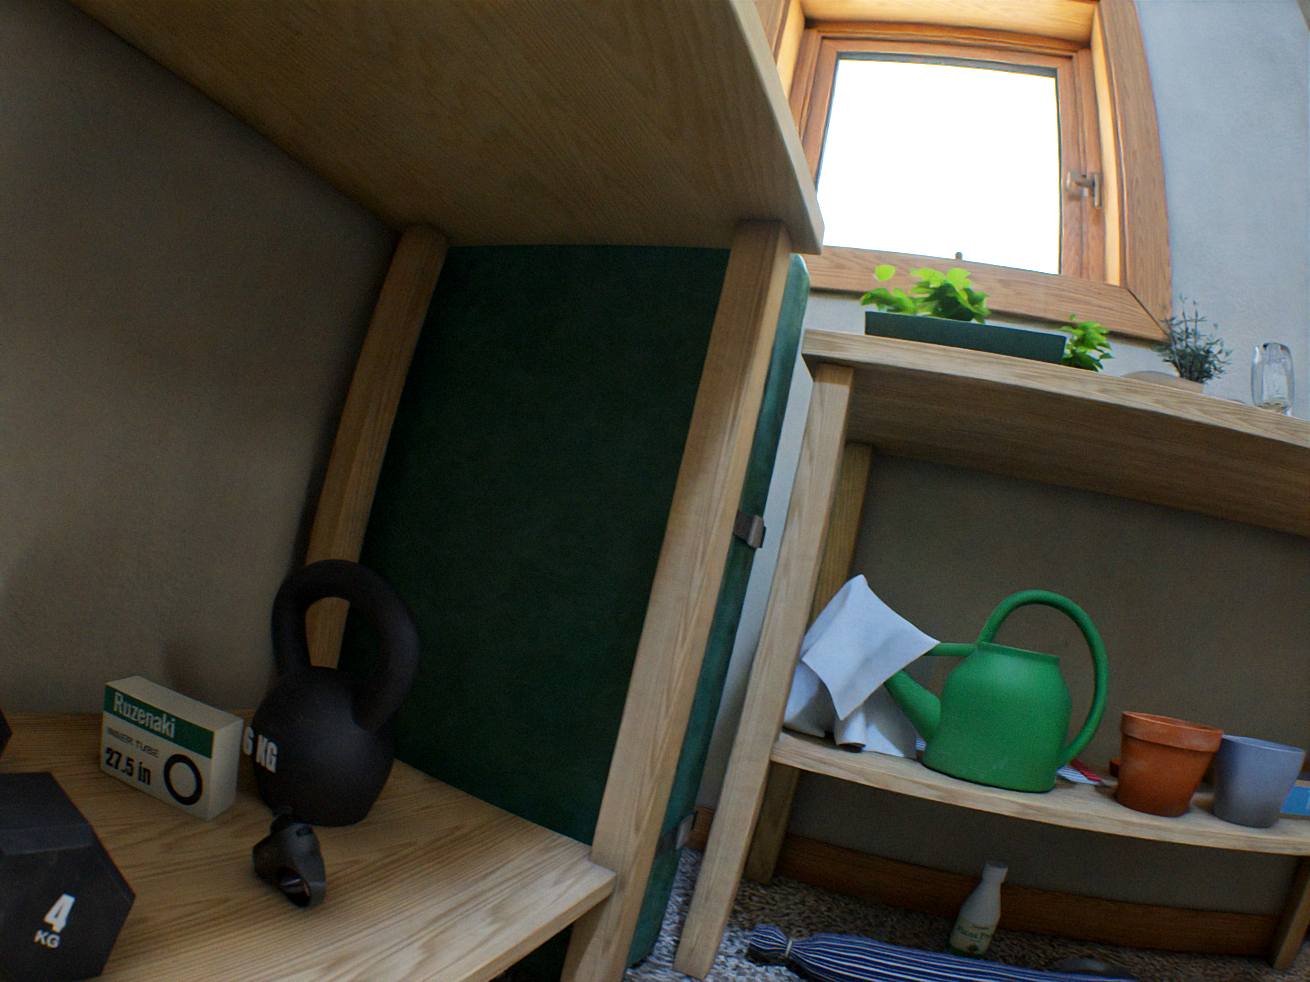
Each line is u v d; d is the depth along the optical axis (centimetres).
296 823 36.2
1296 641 86.1
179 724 40.6
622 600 66.9
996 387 72.5
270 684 73.0
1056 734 70.4
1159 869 88.2
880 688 85.7
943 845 103.0
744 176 53.9
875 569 115.7
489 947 37.7
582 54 41.8
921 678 83.9
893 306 104.8
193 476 60.0
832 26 153.1
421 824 53.8
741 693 119.8
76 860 19.8
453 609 73.4
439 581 74.6
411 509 77.7
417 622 74.8
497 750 68.8
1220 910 81.6
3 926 15.6
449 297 81.6
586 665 67.0
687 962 72.8
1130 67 109.1
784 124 47.0
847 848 107.8
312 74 46.5
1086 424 74.7
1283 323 94.1
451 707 71.5
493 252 80.4
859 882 105.5
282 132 56.6
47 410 43.6
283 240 64.2
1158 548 98.8
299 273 67.4
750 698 76.5
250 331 63.2
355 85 48.1
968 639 108.2
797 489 78.9
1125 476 89.7
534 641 69.4
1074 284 108.9
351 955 32.0
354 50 43.1
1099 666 72.1
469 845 52.5
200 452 60.3
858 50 152.0
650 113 47.7
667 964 74.5
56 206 39.5
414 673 48.9
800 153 52.2
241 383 63.6
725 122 46.9
